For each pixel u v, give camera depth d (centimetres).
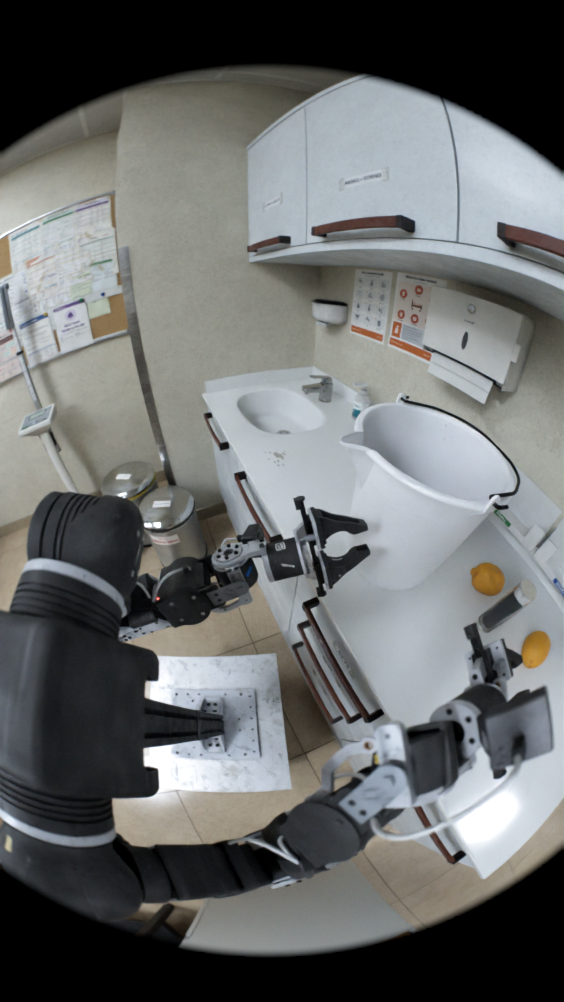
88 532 19.0
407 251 31.1
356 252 44.3
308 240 50.7
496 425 57.0
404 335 74.9
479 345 44.5
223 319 101.7
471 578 54.3
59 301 91.4
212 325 101.9
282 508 70.8
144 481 139.9
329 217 39.8
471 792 21.0
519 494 55.3
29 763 5.3
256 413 130.5
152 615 34.7
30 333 94.0
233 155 41.7
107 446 169.9
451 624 47.1
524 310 33.9
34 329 93.9
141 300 81.9
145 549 164.1
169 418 125.4
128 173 35.3
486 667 17.8
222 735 58.0
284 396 127.8
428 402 77.9
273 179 44.2
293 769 82.3
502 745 7.6
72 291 91.5
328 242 45.4
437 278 51.8
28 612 13.0
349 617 50.3
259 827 61.0
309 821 10.6
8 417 118.8
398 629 47.8
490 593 47.4
